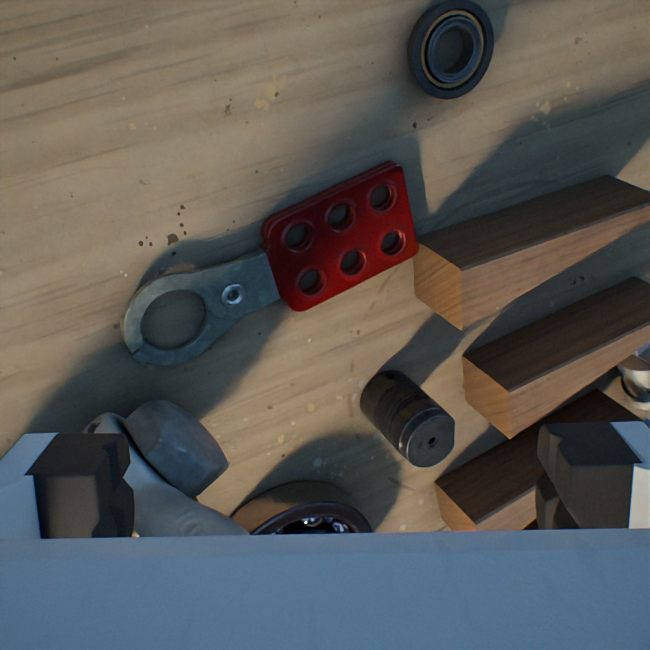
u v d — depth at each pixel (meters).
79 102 0.259
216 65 0.273
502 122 0.335
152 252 0.291
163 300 0.301
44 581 0.070
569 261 0.337
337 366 0.351
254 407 0.340
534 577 0.069
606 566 0.070
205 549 0.075
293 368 0.341
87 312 0.290
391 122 0.312
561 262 0.335
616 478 0.111
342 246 0.317
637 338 0.378
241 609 0.066
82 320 0.290
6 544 0.078
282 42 0.280
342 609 0.066
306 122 0.296
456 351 0.378
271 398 0.342
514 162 0.347
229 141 0.286
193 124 0.278
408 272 0.346
